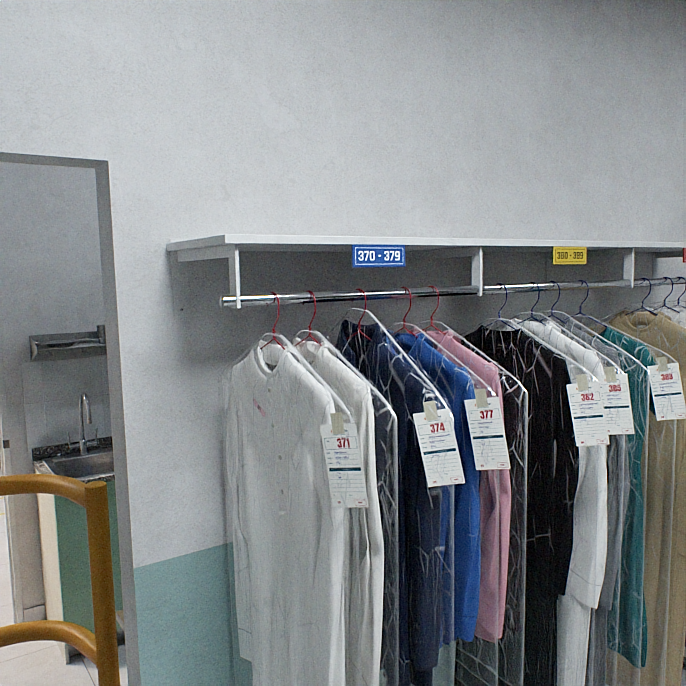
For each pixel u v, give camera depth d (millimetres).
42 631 2703
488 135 2098
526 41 2166
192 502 1610
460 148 2033
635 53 2519
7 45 1308
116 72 1431
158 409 1543
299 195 1717
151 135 1485
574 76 2321
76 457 3438
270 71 1642
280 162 1678
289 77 1674
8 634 2677
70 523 3050
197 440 1605
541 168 2257
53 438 3485
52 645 3274
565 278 2378
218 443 1638
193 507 1612
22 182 3315
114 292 1480
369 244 1442
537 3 2183
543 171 2264
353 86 1788
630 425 1585
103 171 1474
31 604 3492
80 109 1395
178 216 1535
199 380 1596
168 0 1484
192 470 1604
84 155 1406
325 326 1795
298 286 1736
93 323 3565
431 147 1965
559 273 2356
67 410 3515
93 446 3591
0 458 3401
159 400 1542
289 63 1671
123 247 1468
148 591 1562
